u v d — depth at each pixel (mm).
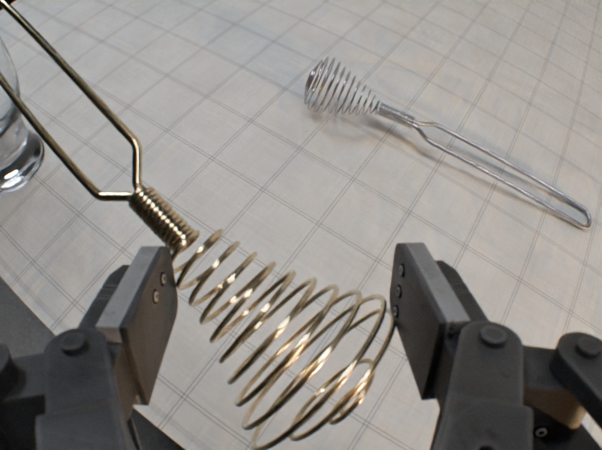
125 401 78
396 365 268
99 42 401
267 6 447
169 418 240
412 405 256
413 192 336
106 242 294
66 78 373
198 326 271
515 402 60
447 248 314
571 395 67
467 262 309
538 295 300
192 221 308
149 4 439
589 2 559
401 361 270
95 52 393
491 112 392
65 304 268
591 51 480
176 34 412
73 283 276
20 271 276
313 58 406
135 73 380
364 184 336
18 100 126
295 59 403
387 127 368
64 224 297
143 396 86
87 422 50
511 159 364
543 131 388
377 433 246
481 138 373
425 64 418
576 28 505
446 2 487
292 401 252
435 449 57
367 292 292
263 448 100
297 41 418
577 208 345
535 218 335
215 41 410
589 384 62
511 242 321
